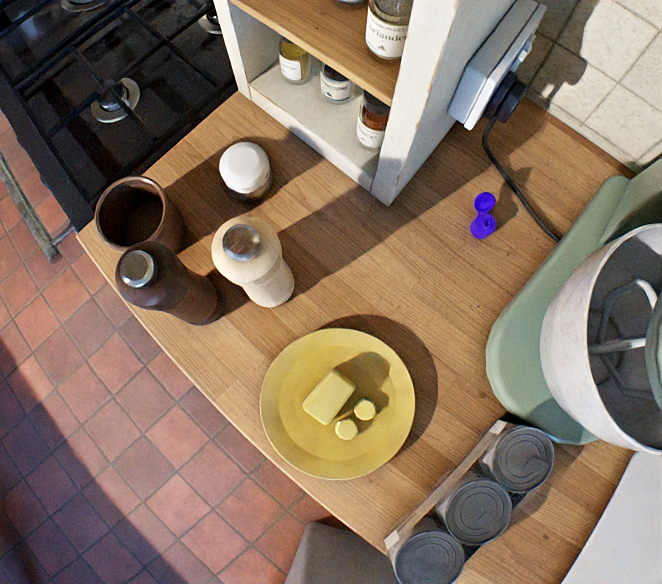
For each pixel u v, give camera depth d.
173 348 0.436
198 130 0.599
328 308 0.458
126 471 0.983
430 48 0.278
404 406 0.382
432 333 0.434
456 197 0.525
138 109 0.664
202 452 1.028
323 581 0.578
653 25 0.385
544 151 0.552
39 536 0.829
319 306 0.460
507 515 0.275
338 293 0.467
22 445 0.999
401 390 0.392
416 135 0.375
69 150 0.626
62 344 1.207
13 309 1.267
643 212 0.377
